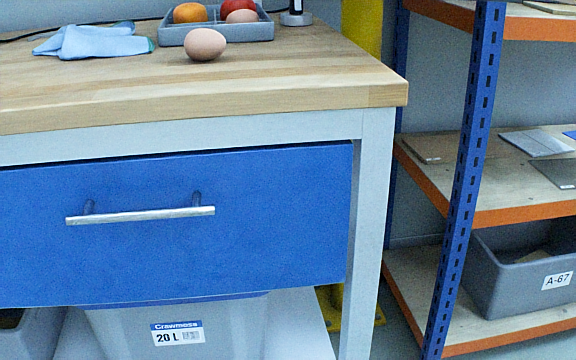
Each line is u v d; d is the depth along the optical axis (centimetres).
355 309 69.1
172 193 56.0
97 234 56.9
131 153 53.2
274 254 62.1
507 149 117.6
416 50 119.7
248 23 72.4
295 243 61.9
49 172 52.3
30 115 48.3
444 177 104.1
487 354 117.4
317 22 90.7
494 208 92.0
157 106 50.3
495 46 76.0
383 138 57.2
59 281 59.1
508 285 109.8
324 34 79.2
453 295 100.4
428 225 145.5
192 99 50.5
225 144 54.5
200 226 58.6
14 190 52.6
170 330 89.7
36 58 70.4
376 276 66.8
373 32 98.3
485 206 92.6
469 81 81.5
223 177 56.1
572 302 118.4
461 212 90.4
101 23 98.1
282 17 86.5
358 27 97.5
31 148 50.9
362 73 56.5
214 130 53.5
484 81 78.7
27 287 58.8
